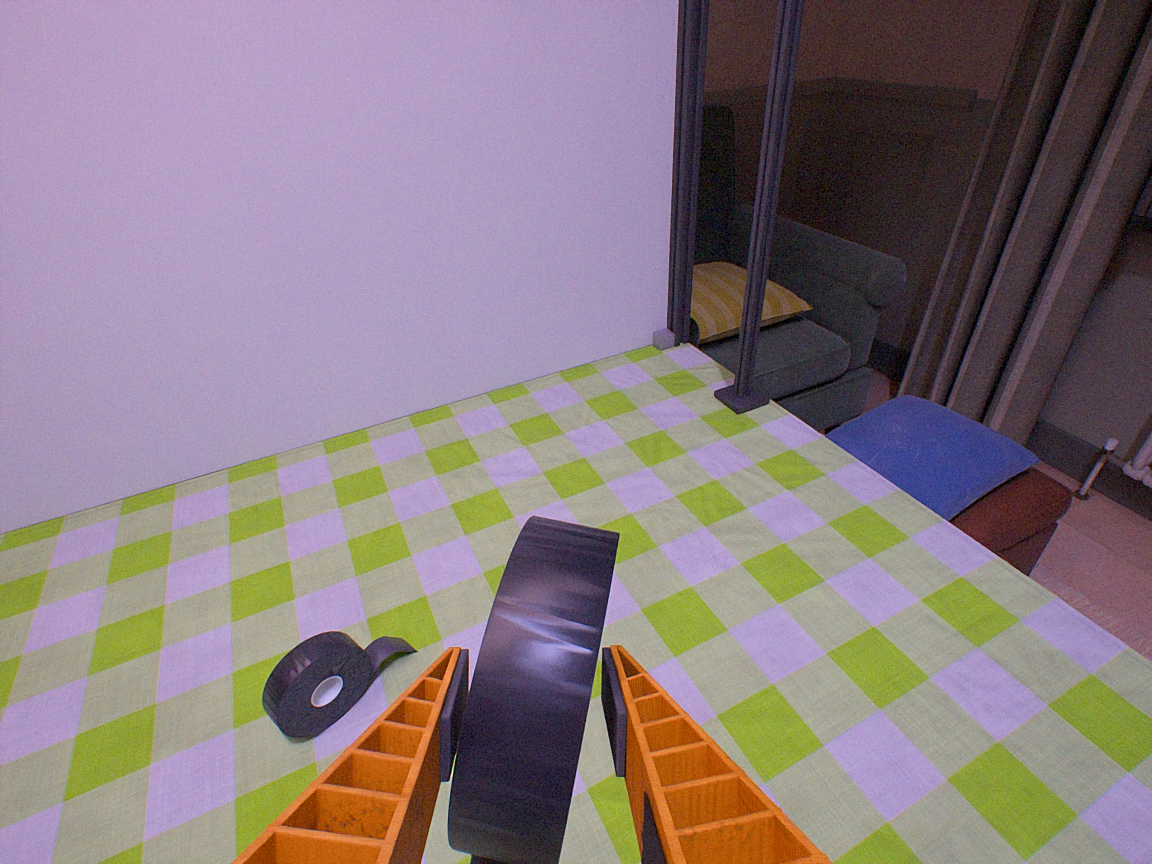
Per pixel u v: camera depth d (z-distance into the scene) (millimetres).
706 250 1994
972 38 1719
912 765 478
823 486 749
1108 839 432
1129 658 544
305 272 751
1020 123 1428
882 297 1562
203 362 750
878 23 1957
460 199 792
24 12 536
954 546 660
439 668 141
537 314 933
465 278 850
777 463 789
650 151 880
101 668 584
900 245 2114
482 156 777
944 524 688
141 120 608
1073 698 516
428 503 756
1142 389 1595
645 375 987
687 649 572
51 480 740
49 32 549
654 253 975
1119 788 458
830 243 1662
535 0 714
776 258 1821
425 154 745
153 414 755
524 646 128
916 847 433
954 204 1905
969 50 1735
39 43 550
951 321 1751
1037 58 1471
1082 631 568
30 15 539
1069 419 1781
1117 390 1647
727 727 509
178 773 499
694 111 853
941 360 1789
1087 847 428
